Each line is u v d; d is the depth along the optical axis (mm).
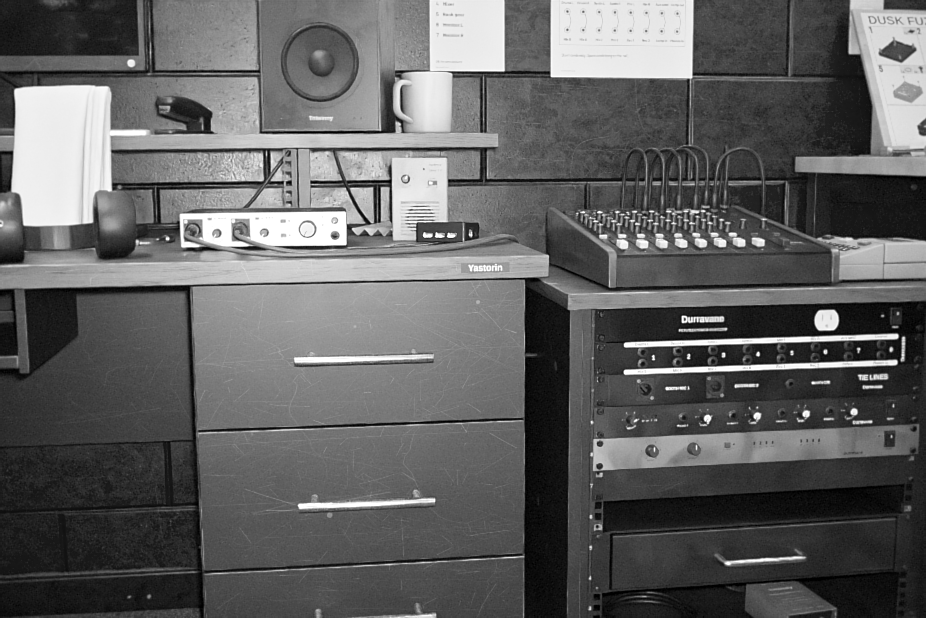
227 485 1357
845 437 1536
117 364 1843
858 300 1489
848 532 1554
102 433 1855
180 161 1992
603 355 1468
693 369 1488
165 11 1953
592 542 1503
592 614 1521
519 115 2069
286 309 1339
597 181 2108
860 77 2155
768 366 1503
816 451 1532
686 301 1453
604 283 1470
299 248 1467
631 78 2090
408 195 1571
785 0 2113
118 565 2076
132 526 2070
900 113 2030
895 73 2061
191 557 2094
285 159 1654
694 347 1486
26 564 2050
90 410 1847
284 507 1371
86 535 2059
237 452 1354
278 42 1616
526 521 1765
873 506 1603
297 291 1338
